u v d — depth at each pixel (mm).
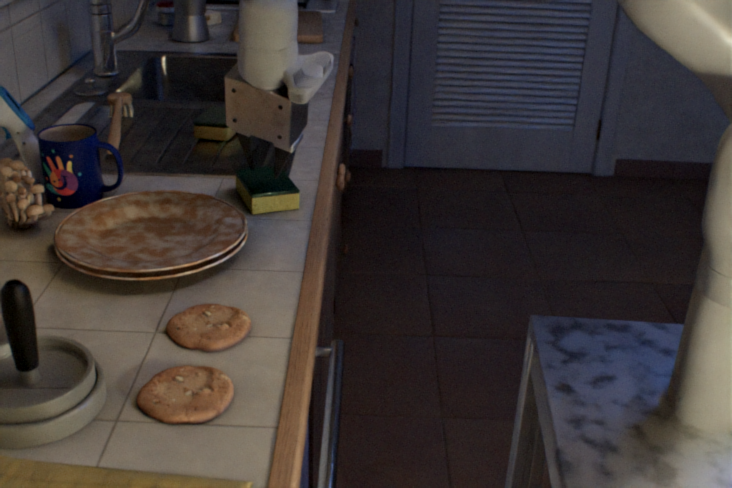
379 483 1980
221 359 851
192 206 1125
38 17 1669
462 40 3610
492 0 3546
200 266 986
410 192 3603
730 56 768
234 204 1203
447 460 2065
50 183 1158
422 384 2346
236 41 2126
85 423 746
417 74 3676
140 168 1312
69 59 1857
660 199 3625
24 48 1607
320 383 1704
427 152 3835
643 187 3746
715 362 807
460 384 2352
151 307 938
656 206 3553
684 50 782
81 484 677
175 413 754
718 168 753
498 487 1979
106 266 957
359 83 3697
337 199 2421
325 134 1494
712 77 791
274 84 1023
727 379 808
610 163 3825
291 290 983
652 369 935
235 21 2359
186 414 755
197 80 1996
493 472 2026
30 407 709
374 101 3732
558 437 823
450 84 3697
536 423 1069
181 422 754
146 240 1054
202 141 1453
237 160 1375
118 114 1478
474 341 2555
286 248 1082
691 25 759
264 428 754
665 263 3070
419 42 3613
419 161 3855
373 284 2859
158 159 1360
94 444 726
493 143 3810
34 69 1661
